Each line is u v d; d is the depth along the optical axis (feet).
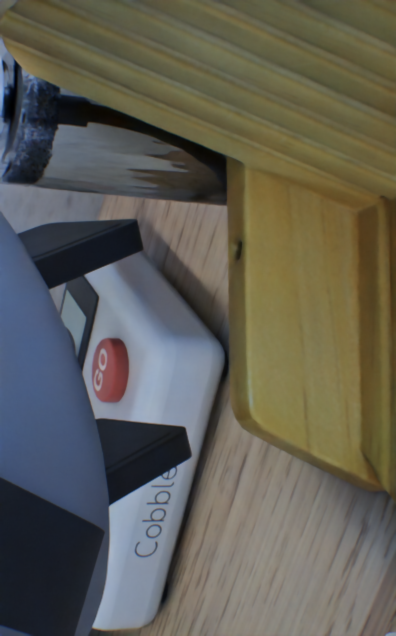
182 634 1.216
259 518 1.099
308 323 0.914
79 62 0.810
